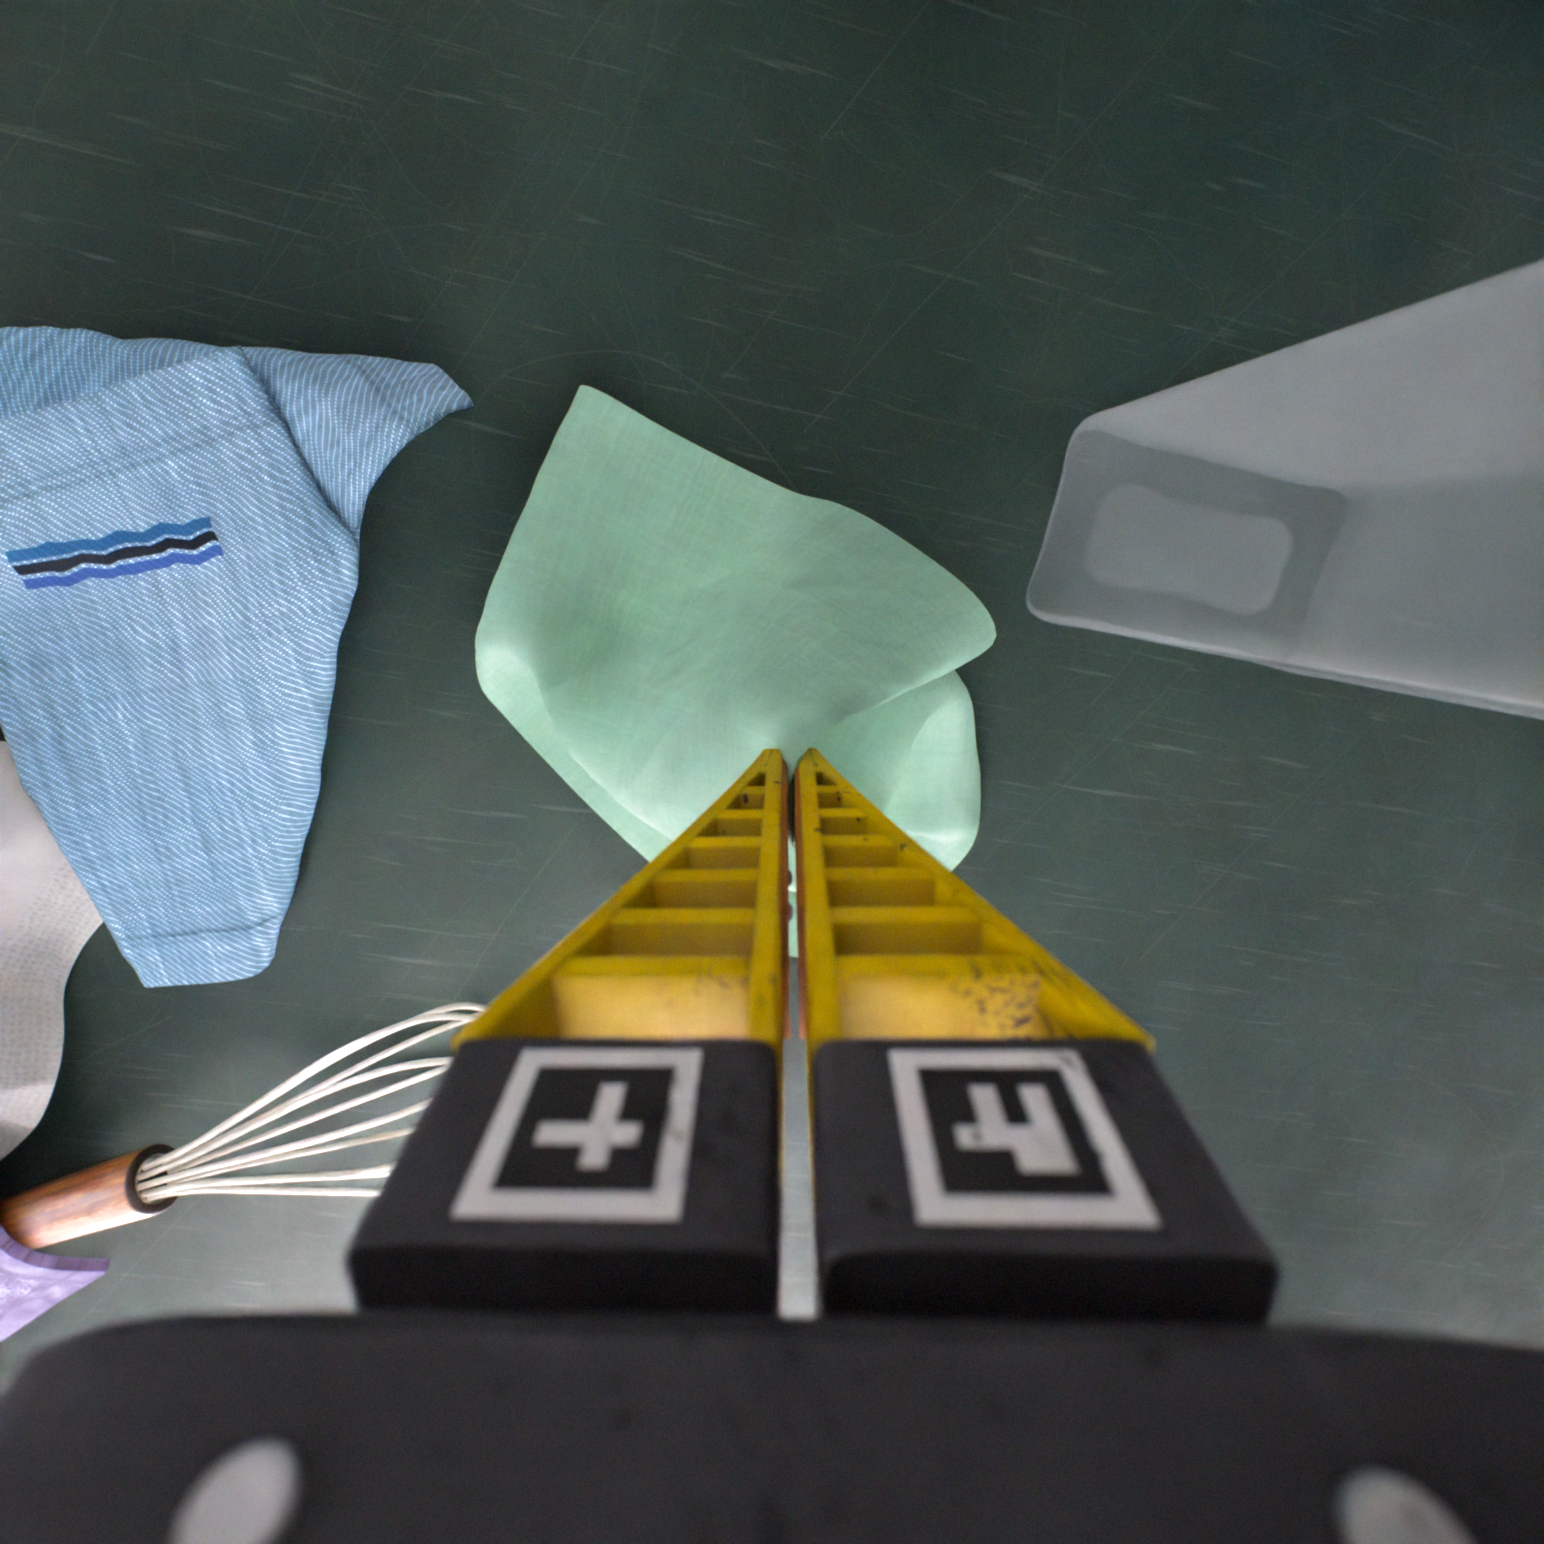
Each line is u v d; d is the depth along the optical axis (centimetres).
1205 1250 5.5
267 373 20.4
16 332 20.3
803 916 10.4
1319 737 28.3
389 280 21.5
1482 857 30.5
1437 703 28.4
